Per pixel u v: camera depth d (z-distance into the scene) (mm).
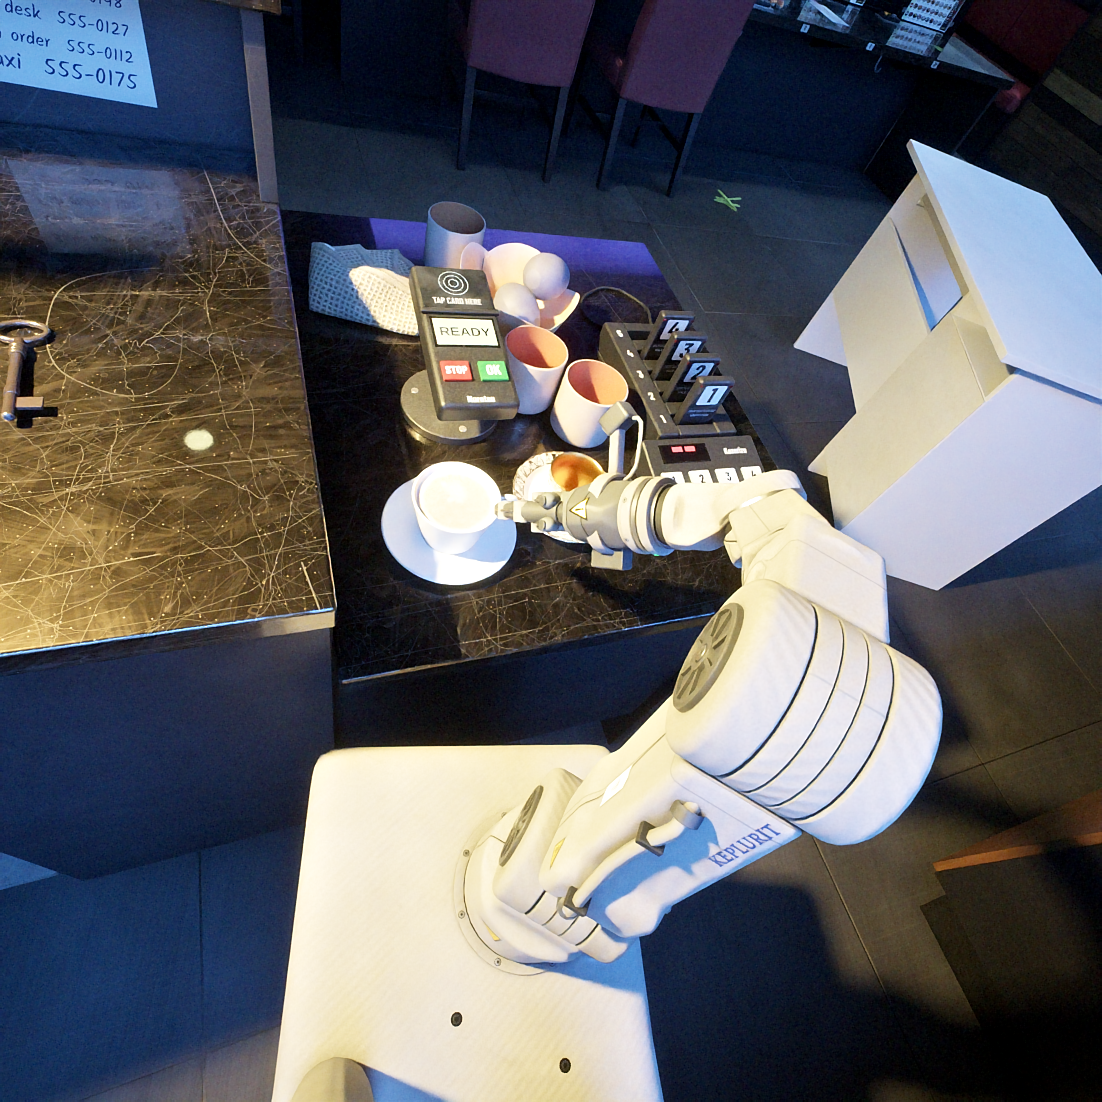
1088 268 1706
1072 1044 1104
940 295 2265
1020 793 1621
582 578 679
